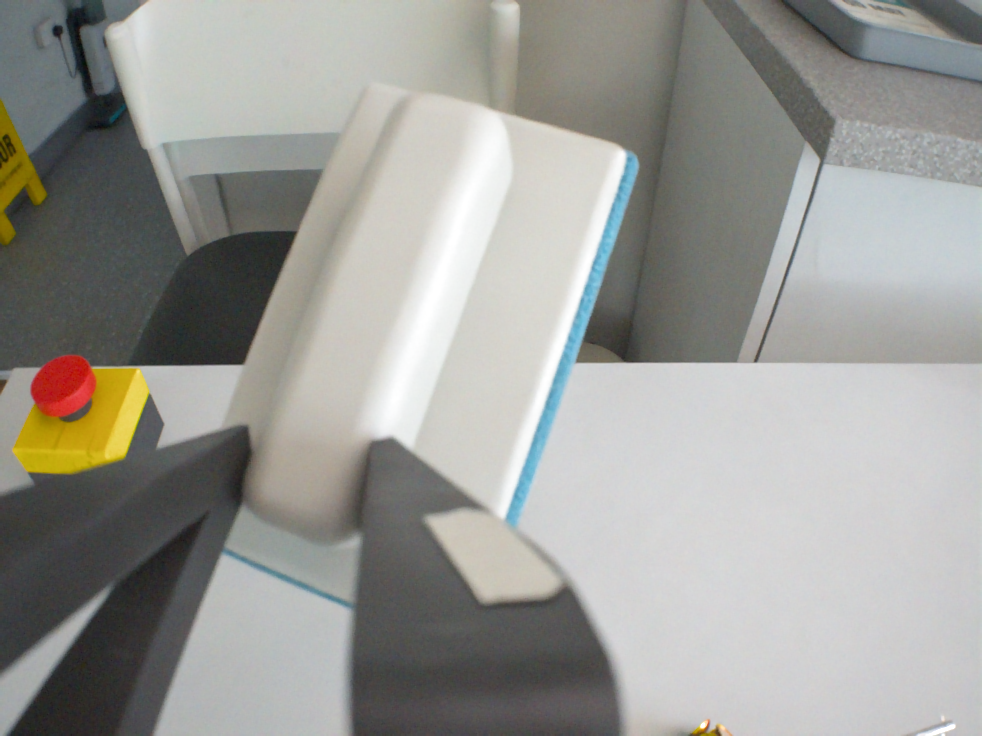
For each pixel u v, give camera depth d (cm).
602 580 38.4
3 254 184.9
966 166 48.3
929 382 49.6
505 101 79.5
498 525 7.5
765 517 41.3
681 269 92.3
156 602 9.1
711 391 48.4
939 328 65.9
